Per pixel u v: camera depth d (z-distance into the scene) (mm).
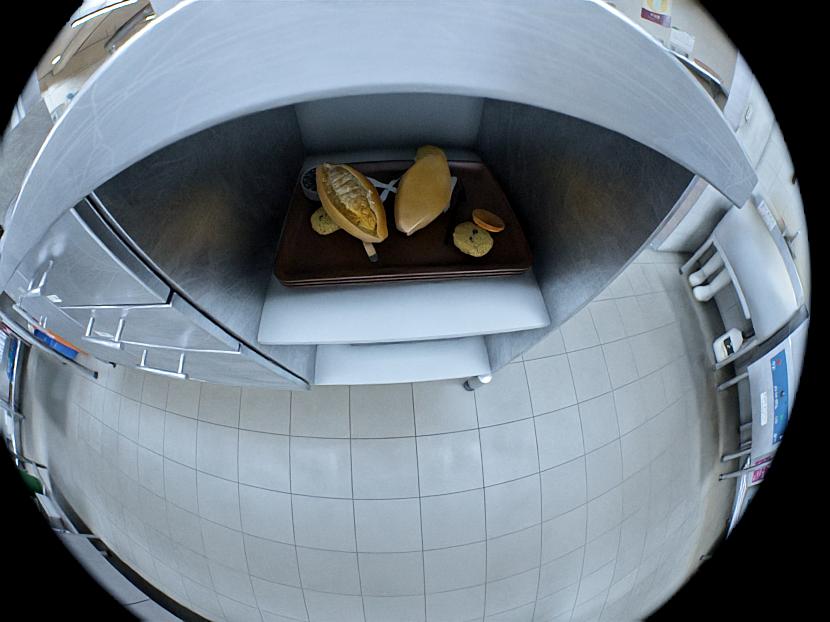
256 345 356
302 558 454
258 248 382
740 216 376
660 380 678
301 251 423
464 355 662
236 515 511
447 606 340
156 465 546
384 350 675
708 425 454
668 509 313
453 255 412
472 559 451
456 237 412
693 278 898
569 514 485
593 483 529
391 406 742
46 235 68
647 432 575
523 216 436
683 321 808
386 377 637
